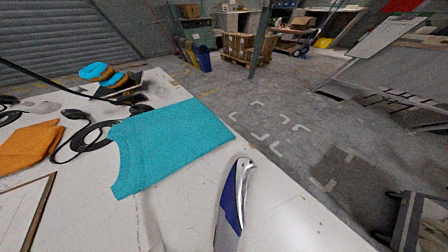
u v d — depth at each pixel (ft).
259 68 6.623
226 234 0.373
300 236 0.401
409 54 2.445
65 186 0.528
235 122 3.648
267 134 3.291
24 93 5.143
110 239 0.405
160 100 0.992
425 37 2.378
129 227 0.426
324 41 8.846
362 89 3.374
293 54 7.797
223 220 0.398
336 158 2.753
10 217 0.443
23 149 0.630
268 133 3.317
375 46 2.581
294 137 3.202
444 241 1.473
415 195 1.875
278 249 0.381
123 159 0.612
